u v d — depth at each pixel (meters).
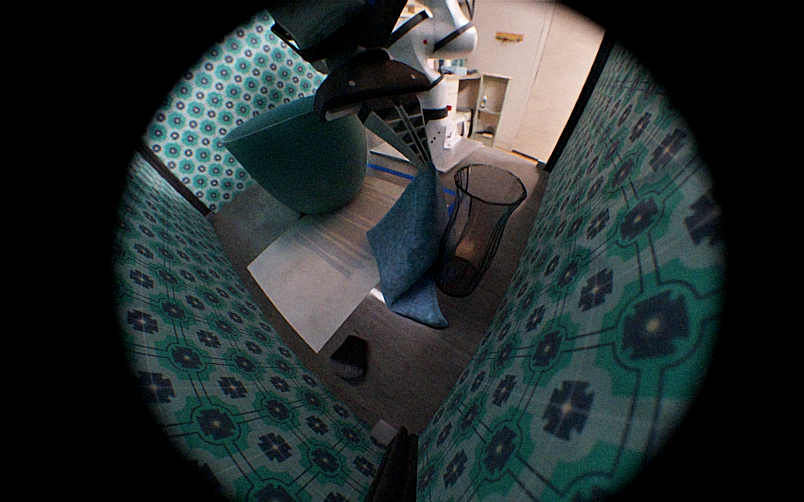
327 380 0.236
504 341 0.170
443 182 0.473
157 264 0.112
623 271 0.061
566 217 0.180
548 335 0.099
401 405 0.221
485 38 1.170
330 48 0.101
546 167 0.520
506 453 0.060
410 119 0.162
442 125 0.487
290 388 0.165
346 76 0.109
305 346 0.261
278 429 0.100
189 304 0.127
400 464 0.118
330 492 0.074
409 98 0.152
